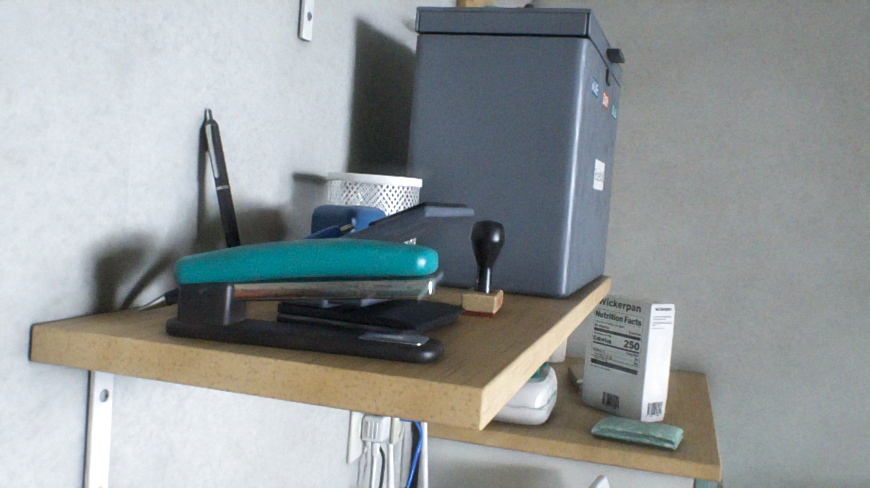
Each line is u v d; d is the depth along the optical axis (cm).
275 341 44.5
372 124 93.2
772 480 165.5
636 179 171.0
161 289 57.5
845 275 160.9
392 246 44.0
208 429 65.2
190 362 43.1
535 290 78.4
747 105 164.9
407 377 40.1
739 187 165.7
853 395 161.1
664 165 169.5
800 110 162.3
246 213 67.9
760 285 165.2
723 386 167.6
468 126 79.9
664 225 169.8
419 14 81.1
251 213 68.7
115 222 52.2
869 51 158.7
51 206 46.7
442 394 39.5
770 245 164.5
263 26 67.8
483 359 46.1
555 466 113.2
